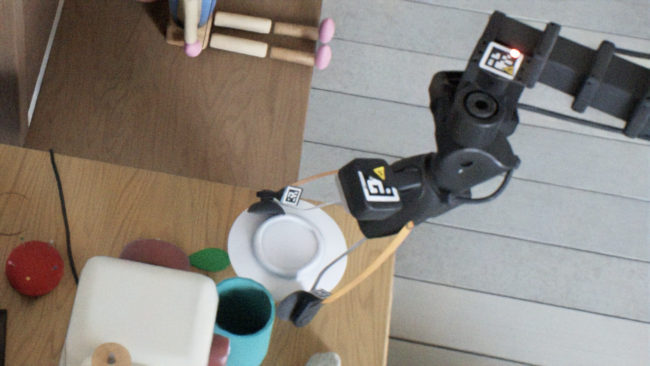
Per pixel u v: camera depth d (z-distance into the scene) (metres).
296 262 1.419
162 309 1.139
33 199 1.534
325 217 1.458
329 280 1.415
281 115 1.903
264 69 1.948
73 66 1.950
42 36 1.873
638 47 2.600
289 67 1.951
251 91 1.926
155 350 1.118
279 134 1.884
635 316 2.277
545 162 2.450
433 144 2.471
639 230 2.371
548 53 1.202
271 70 1.947
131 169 1.558
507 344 2.246
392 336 2.254
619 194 2.413
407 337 2.252
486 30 1.221
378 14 2.643
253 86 1.931
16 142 1.859
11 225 1.515
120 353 1.079
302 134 1.885
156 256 1.183
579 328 2.263
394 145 2.470
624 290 2.304
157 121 1.896
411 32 2.618
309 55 1.941
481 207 2.396
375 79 2.554
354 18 2.637
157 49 1.968
